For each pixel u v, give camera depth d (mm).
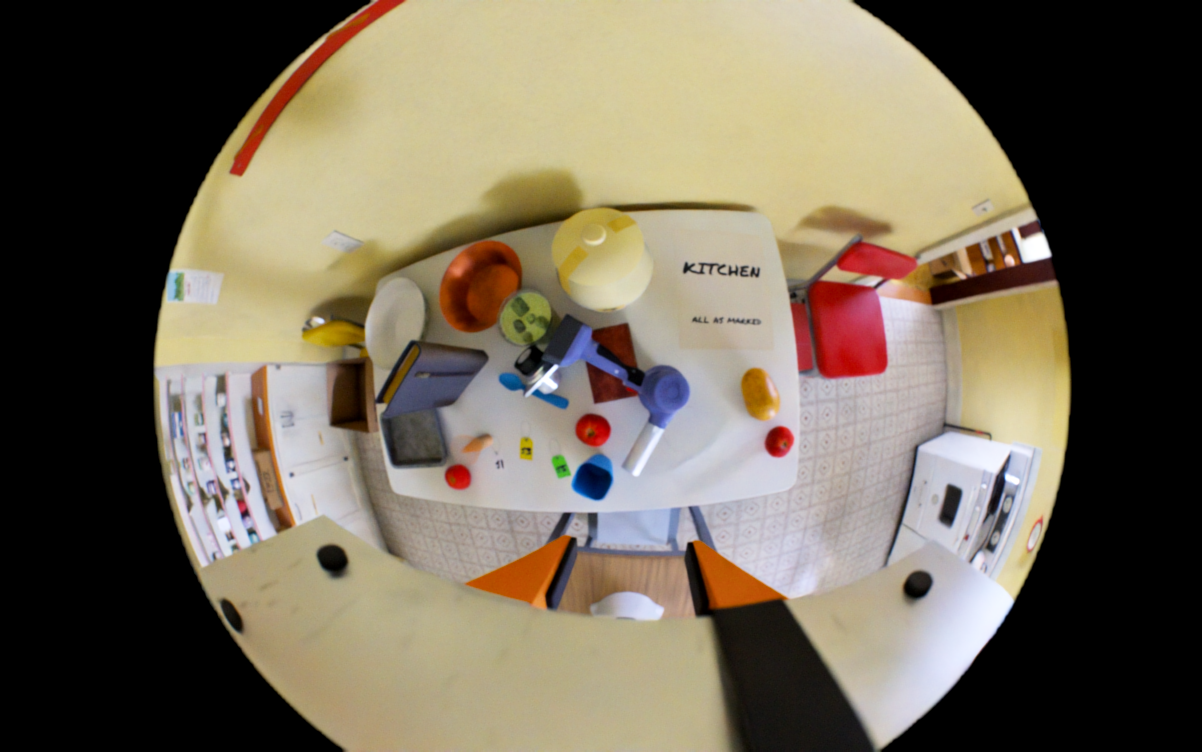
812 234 640
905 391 1206
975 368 766
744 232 538
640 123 304
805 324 1012
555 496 598
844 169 308
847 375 695
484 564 1501
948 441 948
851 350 689
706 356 559
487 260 569
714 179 456
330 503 1136
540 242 579
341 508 1227
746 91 200
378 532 1570
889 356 1217
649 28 109
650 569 596
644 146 364
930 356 1158
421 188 361
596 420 532
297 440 963
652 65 178
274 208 140
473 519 1488
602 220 383
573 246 387
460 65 125
